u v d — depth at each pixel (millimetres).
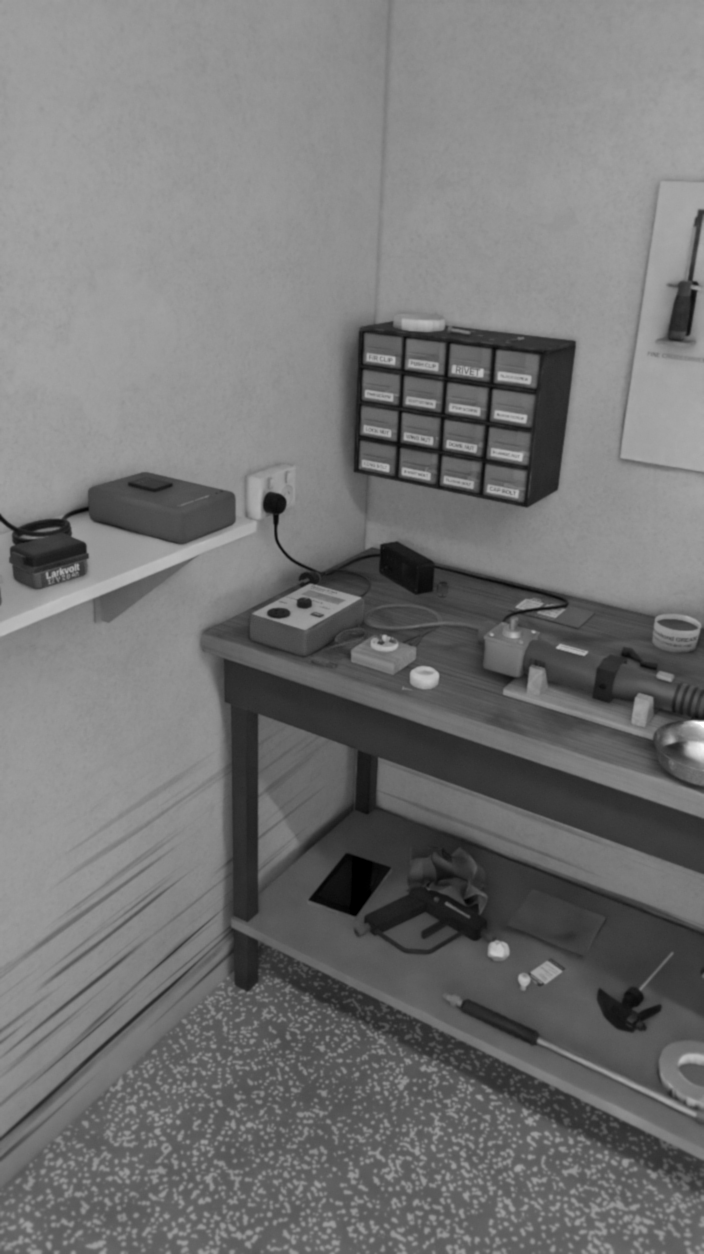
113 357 1570
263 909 2244
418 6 1922
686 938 2209
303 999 2272
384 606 2034
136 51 1460
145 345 1622
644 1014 1971
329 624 1852
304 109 1811
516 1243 1767
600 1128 1989
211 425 1810
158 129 1532
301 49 1764
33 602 1242
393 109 2014
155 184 1555
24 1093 1828
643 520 2012
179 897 2097
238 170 1705
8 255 1363
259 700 1934
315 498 2161
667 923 2252
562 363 1928
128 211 1522
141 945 2024
